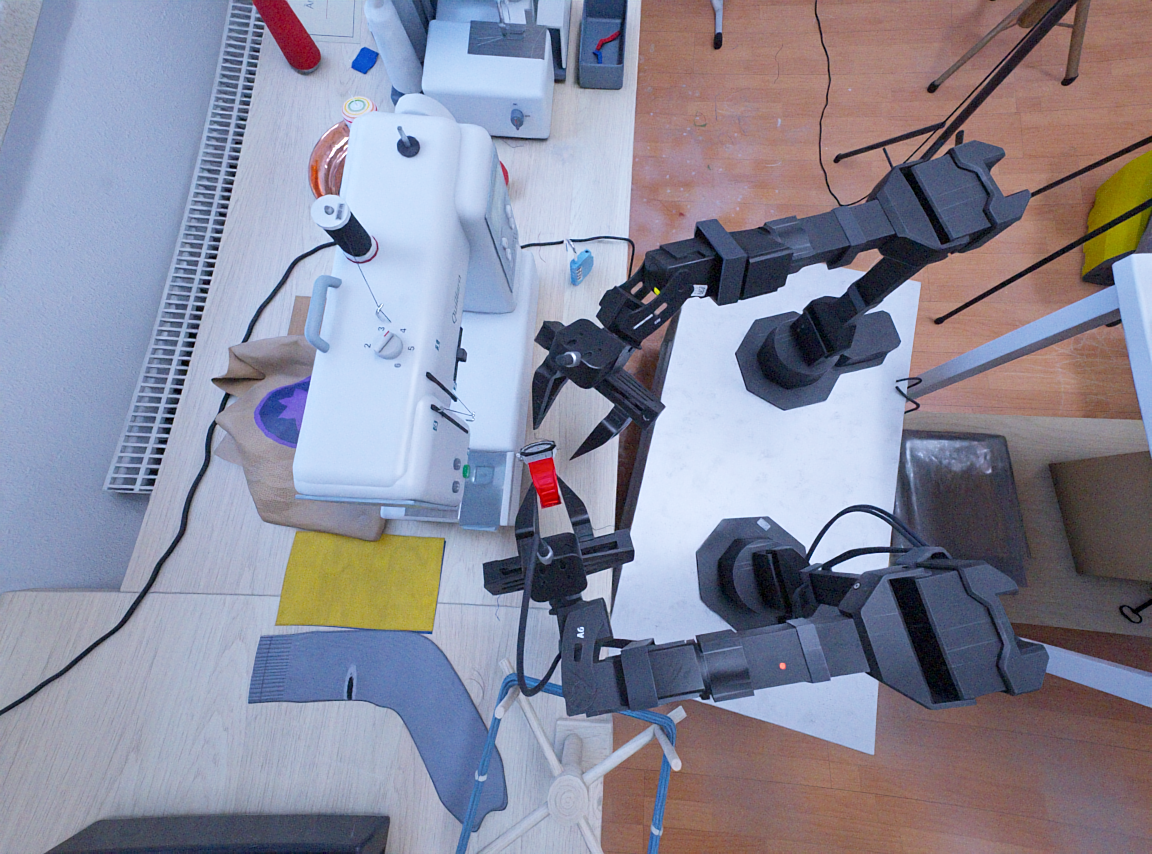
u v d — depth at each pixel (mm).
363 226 394
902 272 554
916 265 442
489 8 738
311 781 560
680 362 871
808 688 745
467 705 572
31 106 629
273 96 780
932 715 1250
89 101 686
